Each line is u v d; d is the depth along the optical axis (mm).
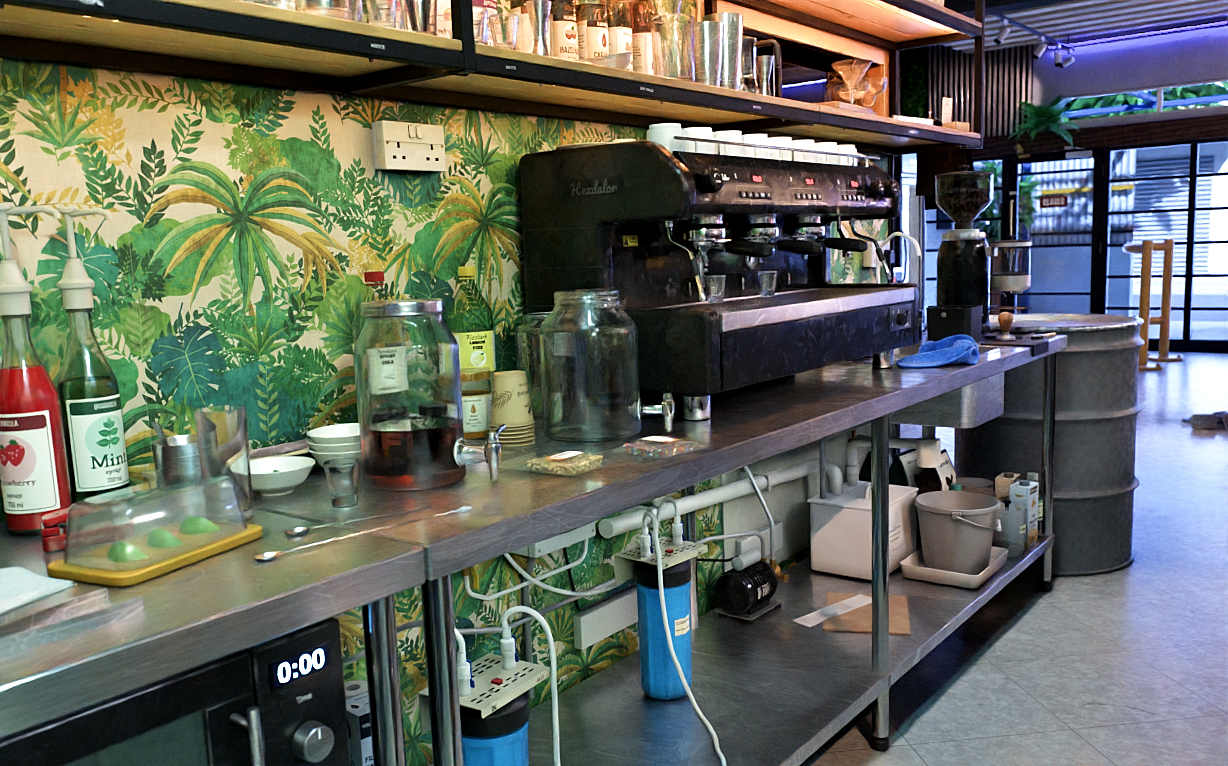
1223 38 9039
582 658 2415
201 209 1601
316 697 1136
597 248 1980
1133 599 3257
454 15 1573
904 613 2688
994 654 2874
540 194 2049
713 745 2030
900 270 9404
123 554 1123
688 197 1848
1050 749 2336
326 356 1800
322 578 1079
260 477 1431
